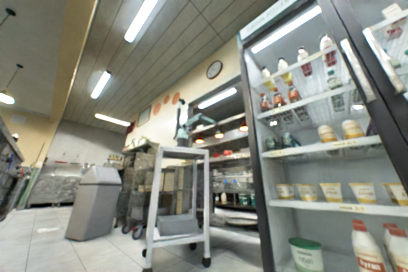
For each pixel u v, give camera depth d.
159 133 3.190
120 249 1.395
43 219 2.653
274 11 1.091
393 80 0.537
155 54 2.624
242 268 1.077
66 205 4.658
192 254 1.298
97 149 5.680
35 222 2.429
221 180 4.303
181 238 1.098
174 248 1.423
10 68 2.951
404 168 0.503
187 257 1.242
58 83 2.995
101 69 2.965
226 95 3.661
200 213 1.700
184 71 3.006
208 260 1.100
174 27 2.179
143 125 3.957
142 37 2.331
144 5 1.861
